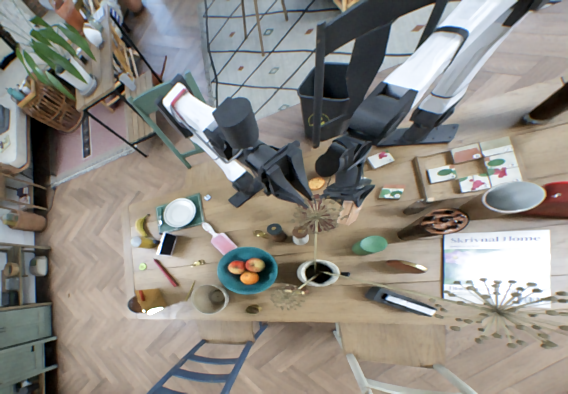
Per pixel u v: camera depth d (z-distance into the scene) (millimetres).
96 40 1293
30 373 2225
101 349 2166
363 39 576
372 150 614
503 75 1036
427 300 545
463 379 1038
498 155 491
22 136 2324
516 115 495
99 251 2263
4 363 2057
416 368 1115
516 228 486
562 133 464
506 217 493
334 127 1204
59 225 2614
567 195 395
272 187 327
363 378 692
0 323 2121
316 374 1314
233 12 1706
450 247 527
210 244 827
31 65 1108
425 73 258
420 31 1181
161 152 1962
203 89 1798
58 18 2006
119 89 2256
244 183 639
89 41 1409
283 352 1405
